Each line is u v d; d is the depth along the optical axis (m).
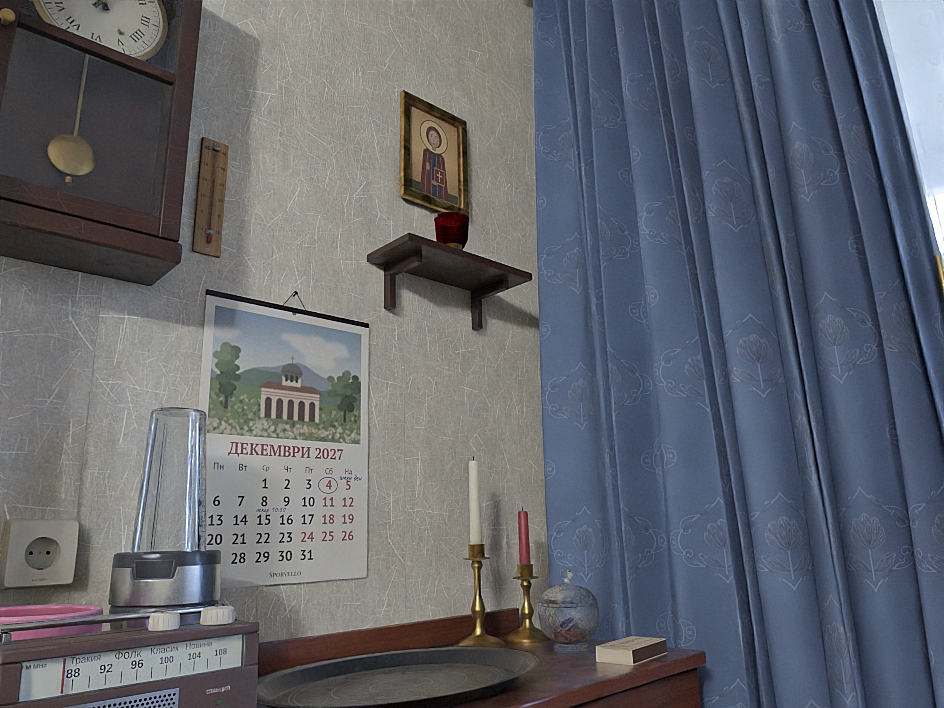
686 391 1.248
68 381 0.892
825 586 0.977
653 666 0.953
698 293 1.232
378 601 1.143
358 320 1.237
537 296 1.605
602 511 1.318
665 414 1.237
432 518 1.258
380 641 1.098
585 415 1.421
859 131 1.069
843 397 1.016
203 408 1.004
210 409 1.011
